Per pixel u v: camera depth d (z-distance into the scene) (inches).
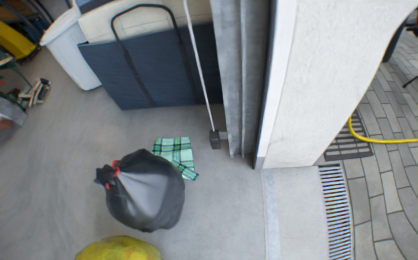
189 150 32.30
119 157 33.77
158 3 21.34
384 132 29.24
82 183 31.42
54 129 40.82
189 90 34.09
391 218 20.43
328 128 19.24
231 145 26.48
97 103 43.13
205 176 29.96
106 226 26.61
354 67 12.05
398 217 20.22
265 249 22.86
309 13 9.23
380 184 24.23
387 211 21.25
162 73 30.60
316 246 21.73
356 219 22.37
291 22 9.91
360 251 19.18
